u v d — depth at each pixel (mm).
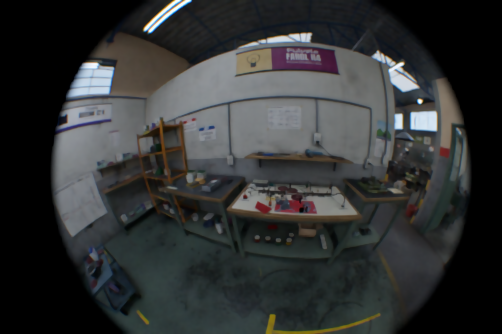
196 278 798
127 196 1270
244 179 1415
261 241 1202
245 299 660
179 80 1115
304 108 1011
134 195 1440
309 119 1041
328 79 822
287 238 1172
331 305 479
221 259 1104
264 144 1238
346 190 1108
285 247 1099
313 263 1004
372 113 806
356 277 659
